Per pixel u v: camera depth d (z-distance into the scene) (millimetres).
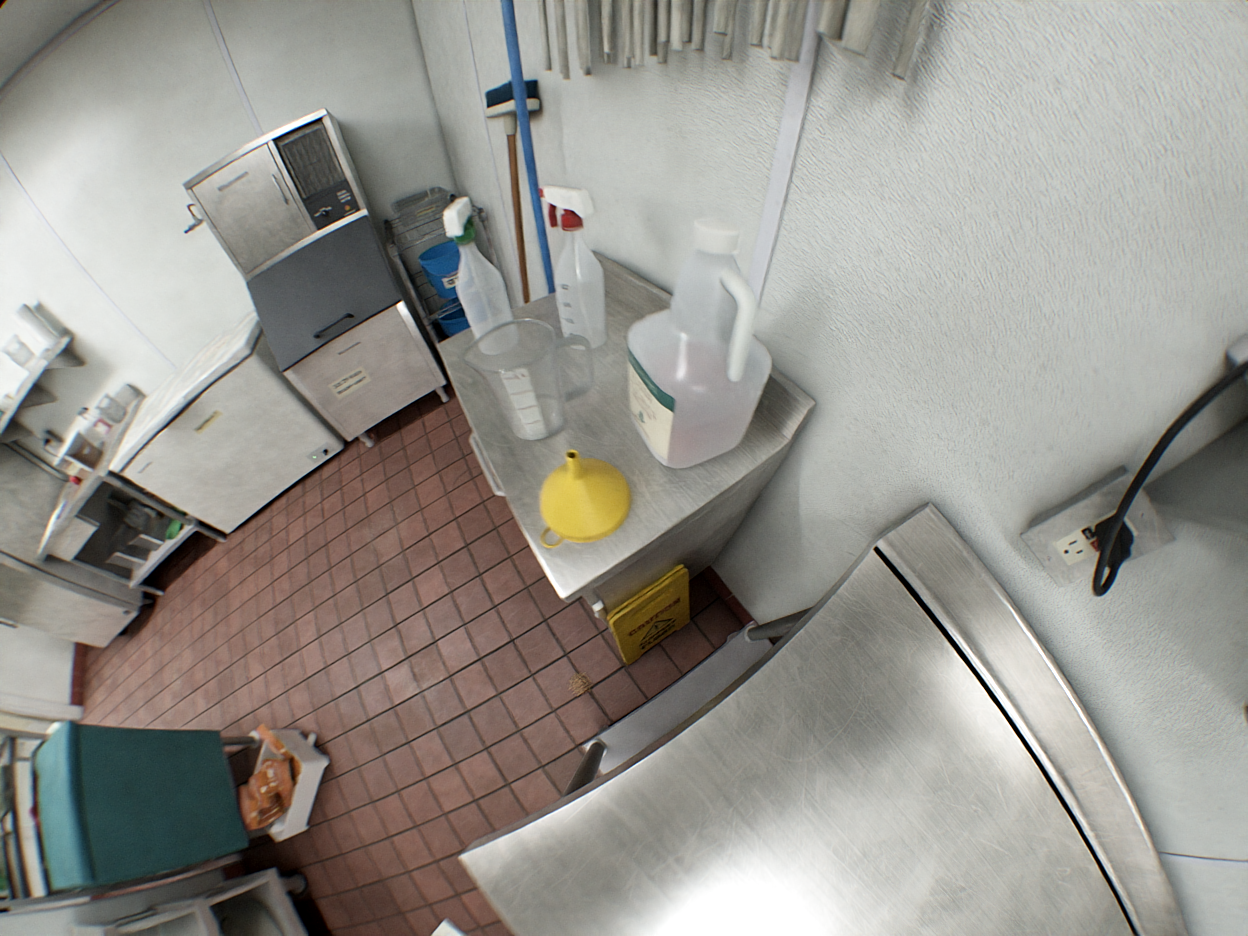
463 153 1043
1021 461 211
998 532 257
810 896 177
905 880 164
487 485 1461
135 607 750
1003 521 248
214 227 543
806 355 407
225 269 845
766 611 929
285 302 885
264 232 711
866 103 158
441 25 501
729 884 197
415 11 531
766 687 316
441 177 1312
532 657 1087
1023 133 82
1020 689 236
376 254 1027
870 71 133
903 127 150
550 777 862
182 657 822
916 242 210
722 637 1127
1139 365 87
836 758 265
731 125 273
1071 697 168
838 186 236
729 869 208
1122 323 89
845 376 370
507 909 176
